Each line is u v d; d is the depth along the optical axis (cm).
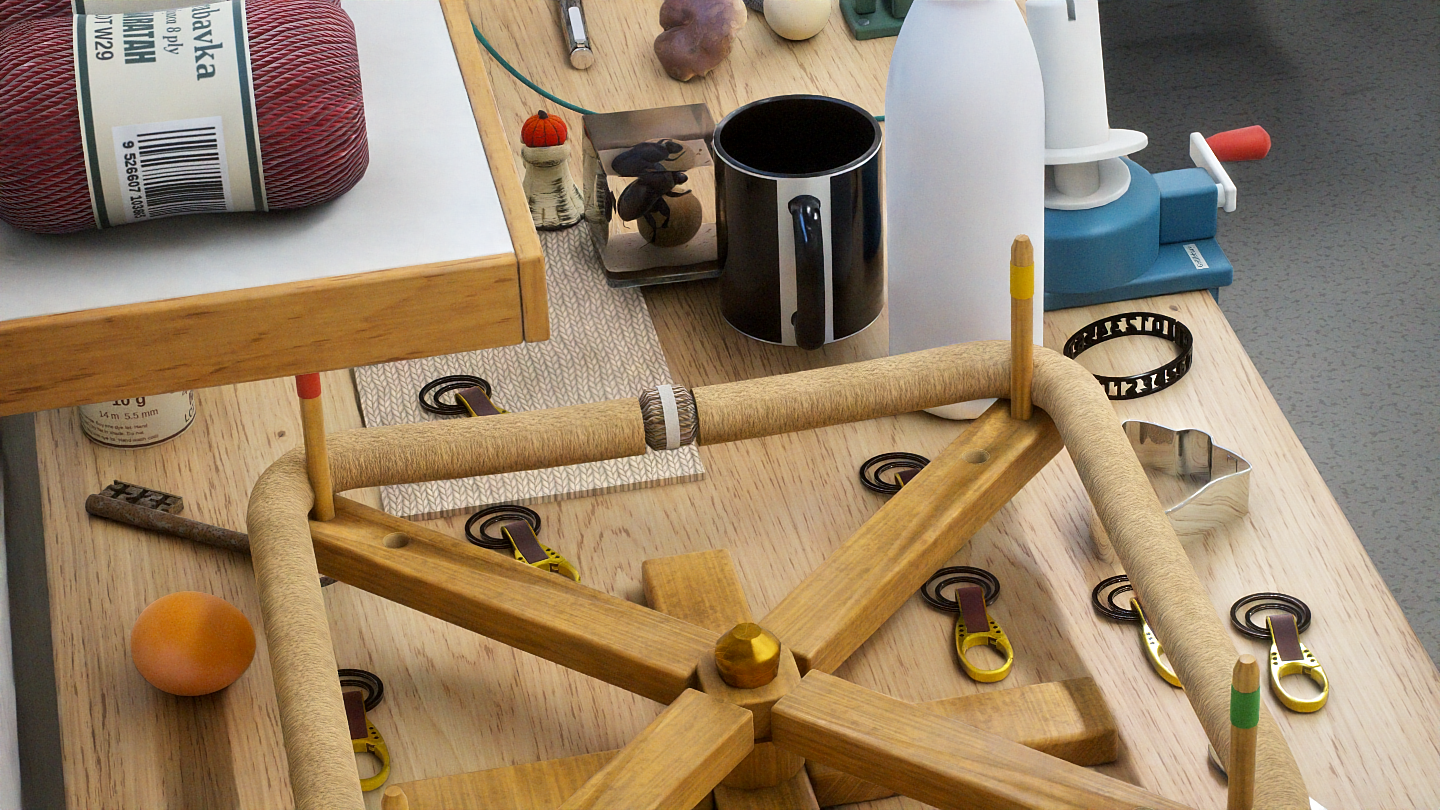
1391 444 325.2
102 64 107.0
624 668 152.2
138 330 106.7
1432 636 301.7
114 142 106.8
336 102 107.5
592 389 179.3
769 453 174.8
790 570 166.8
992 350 165.4
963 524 159.9
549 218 191.7
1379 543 312.8
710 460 174.5
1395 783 152.5
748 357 181.9
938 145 167.6
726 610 161.4
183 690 159.0
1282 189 363.2
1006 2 166.4
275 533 155.9
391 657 162.5
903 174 169.8
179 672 158.2
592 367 180.9
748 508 171.0
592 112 202.1
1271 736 141.6
